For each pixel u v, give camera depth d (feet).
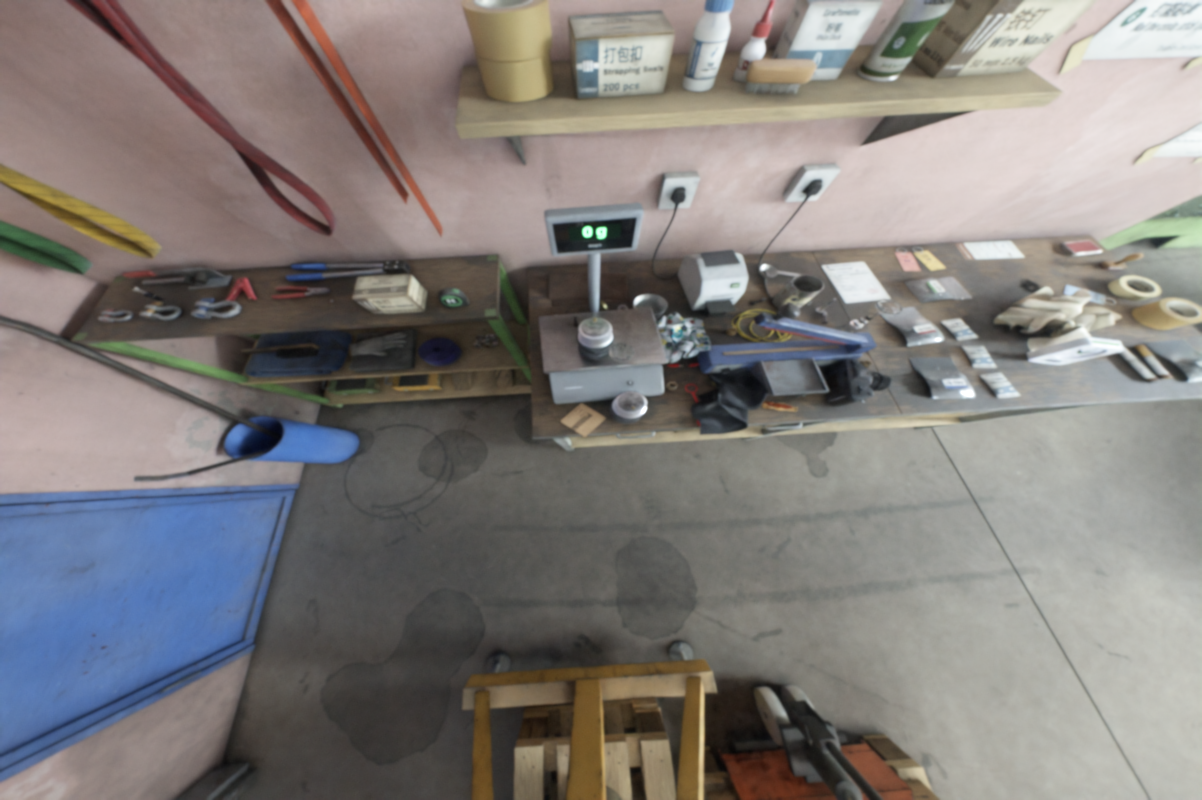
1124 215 3.162
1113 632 4.114
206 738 3.644
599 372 2.502
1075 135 2.309
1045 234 3.373
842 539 4.629
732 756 3.542
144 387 3.445
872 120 2.118
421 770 3.697
